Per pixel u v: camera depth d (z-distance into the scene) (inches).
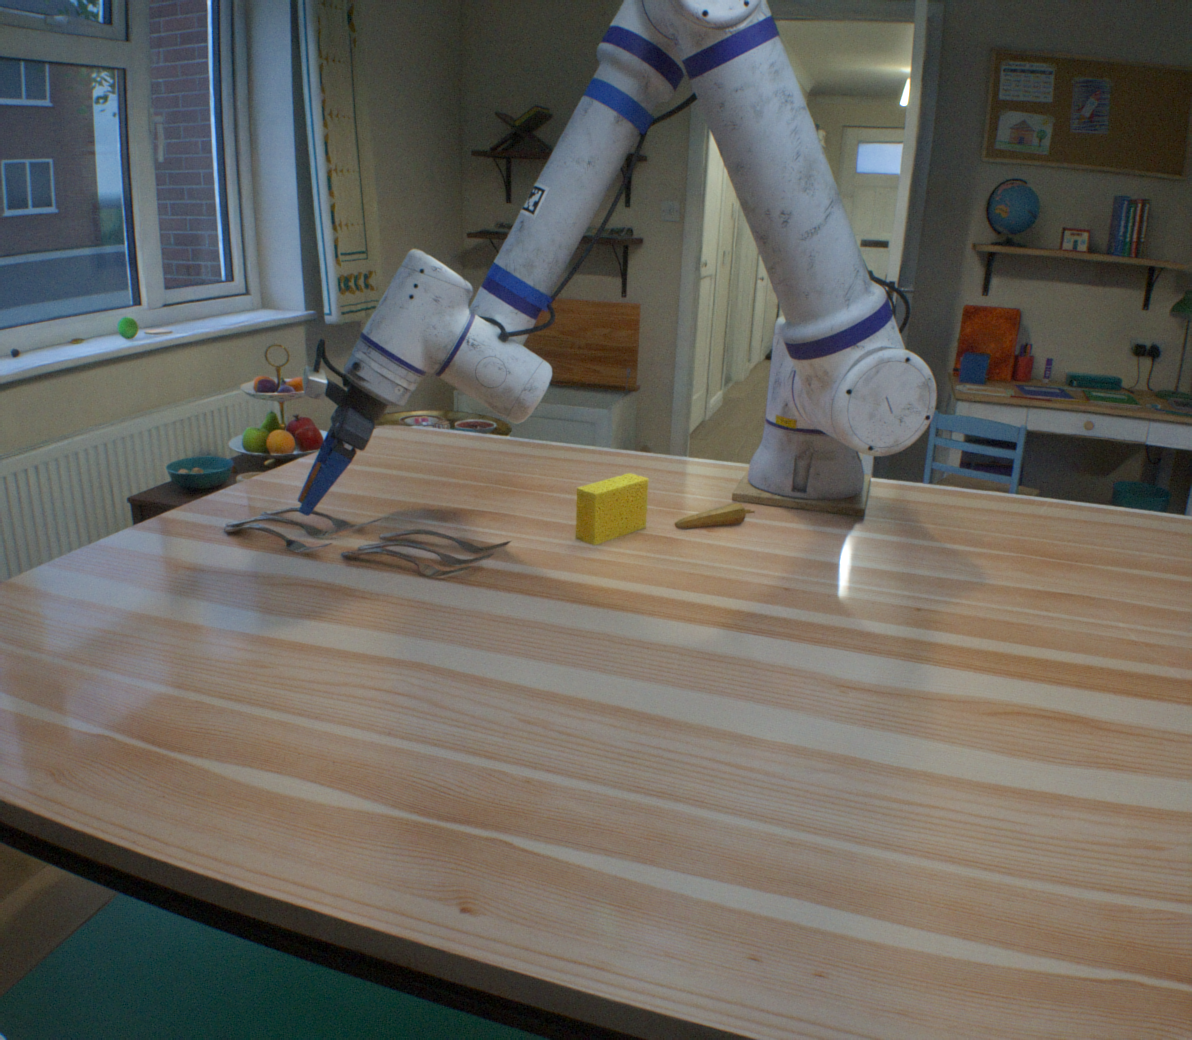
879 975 23.87
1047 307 148.13
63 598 44.07
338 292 122.87
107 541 51.38
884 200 390.04
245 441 100.94
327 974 50.61
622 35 50.38
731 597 46.75
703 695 37.33
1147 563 53.23
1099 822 30.07
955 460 138.84
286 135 122.84
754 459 63.74
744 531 56.32
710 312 214.83
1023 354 146.93
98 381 96.73
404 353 48.30
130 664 38.25
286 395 98.44
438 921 25.30
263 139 124.03
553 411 160.08
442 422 129.11
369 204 130.36
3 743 32.18
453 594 46.01
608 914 25.77
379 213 145.65
